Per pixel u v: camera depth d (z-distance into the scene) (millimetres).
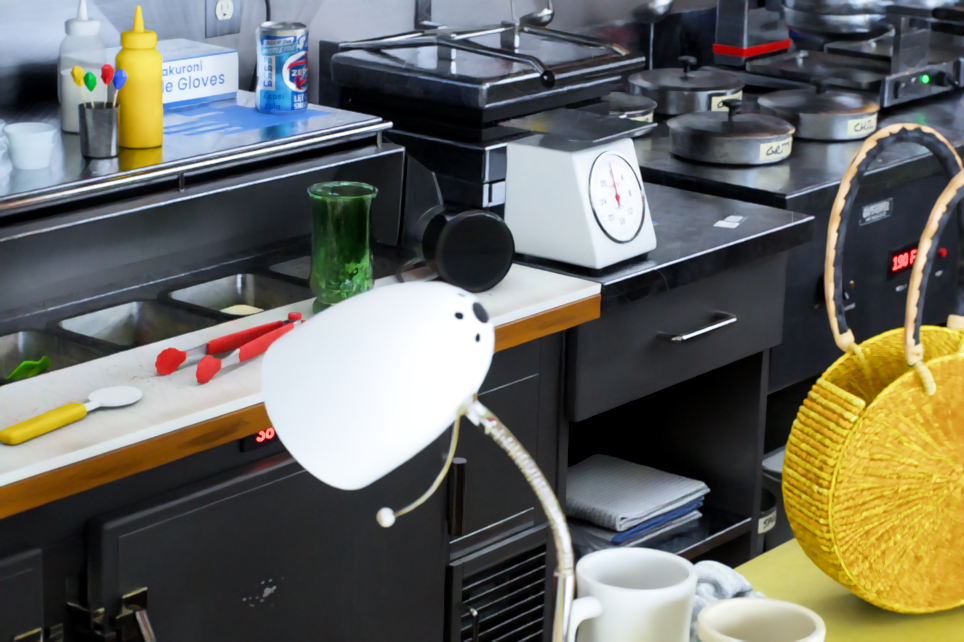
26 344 2853
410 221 3263
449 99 3389
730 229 3382
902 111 4171
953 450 1940
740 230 3378
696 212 3472
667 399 3678
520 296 3024
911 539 1950
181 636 2642
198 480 2669
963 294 2015
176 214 3106
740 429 3605
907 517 1942
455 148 3394
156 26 3459
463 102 3375
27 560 2445
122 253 3065
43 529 2502
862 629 1959
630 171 3205
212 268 3157
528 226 3177
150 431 2511
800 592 2030
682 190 3601
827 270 1969
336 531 2813
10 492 2375
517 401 3103
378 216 3288
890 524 1939
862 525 1928
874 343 1976
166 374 2681
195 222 3148
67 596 2544
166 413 2553
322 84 3589
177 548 2610
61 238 2958
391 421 1452
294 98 3251
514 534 3155
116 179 2865
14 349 2844
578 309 3063
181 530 2609
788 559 2100
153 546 2581
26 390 2613
